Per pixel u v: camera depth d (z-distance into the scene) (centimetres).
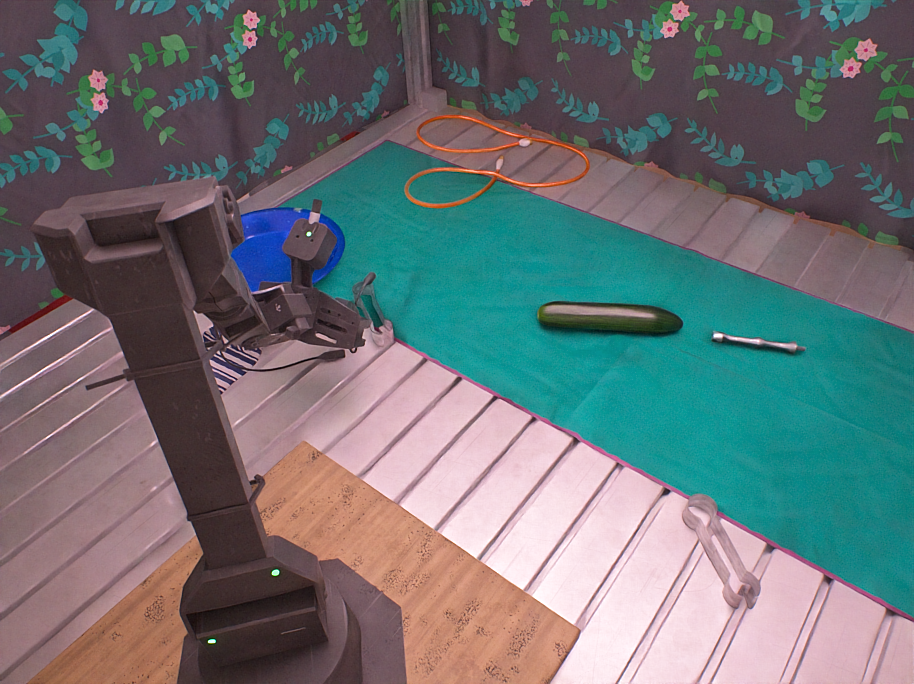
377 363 91.5
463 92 142.0
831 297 98.0
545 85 129.4
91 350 95.1
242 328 67.0
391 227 113.9
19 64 85.9
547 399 85.9
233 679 53.4
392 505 73.6
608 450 79.9
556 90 128.1
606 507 74.6
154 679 61.5
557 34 121.5
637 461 78.7
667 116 117.7
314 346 94.2
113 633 64.6
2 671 64.2
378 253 108.9
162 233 36.1
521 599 65.7
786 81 102.4
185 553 70.3
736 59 104.5
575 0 114.9
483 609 65.1
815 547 70.3
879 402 83.7
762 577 68.3
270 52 114.4
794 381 86.6
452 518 75.6
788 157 108.3
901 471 76.5
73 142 94.9
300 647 55.0
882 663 62.1
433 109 143.6
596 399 85.1
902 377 86.5
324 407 86.2
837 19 93.3
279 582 49.5
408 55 138.9
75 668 62.4
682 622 65.4
